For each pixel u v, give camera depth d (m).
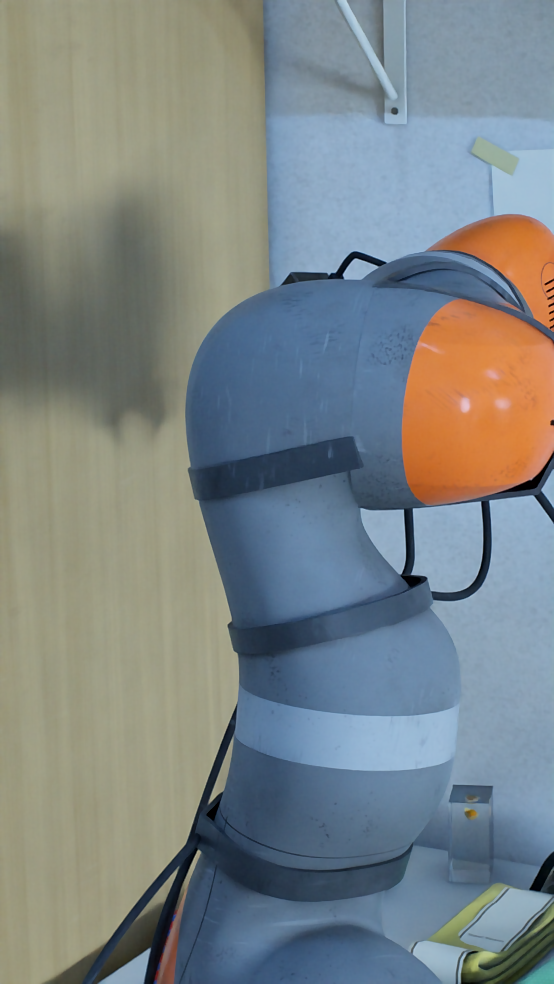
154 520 2.196
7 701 2.018
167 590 2.226
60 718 2.090
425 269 1.611
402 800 1.464
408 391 1.415
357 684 1.446
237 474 1.453
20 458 2.005
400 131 2.261
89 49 2.042
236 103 2.261
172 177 2.174
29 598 2.033
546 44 2.175
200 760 2.305
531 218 1.835
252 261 2.311
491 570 2.305
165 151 2.160
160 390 2.187
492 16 2.194
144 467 2.174
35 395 2.016
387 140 2.269
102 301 2.092
